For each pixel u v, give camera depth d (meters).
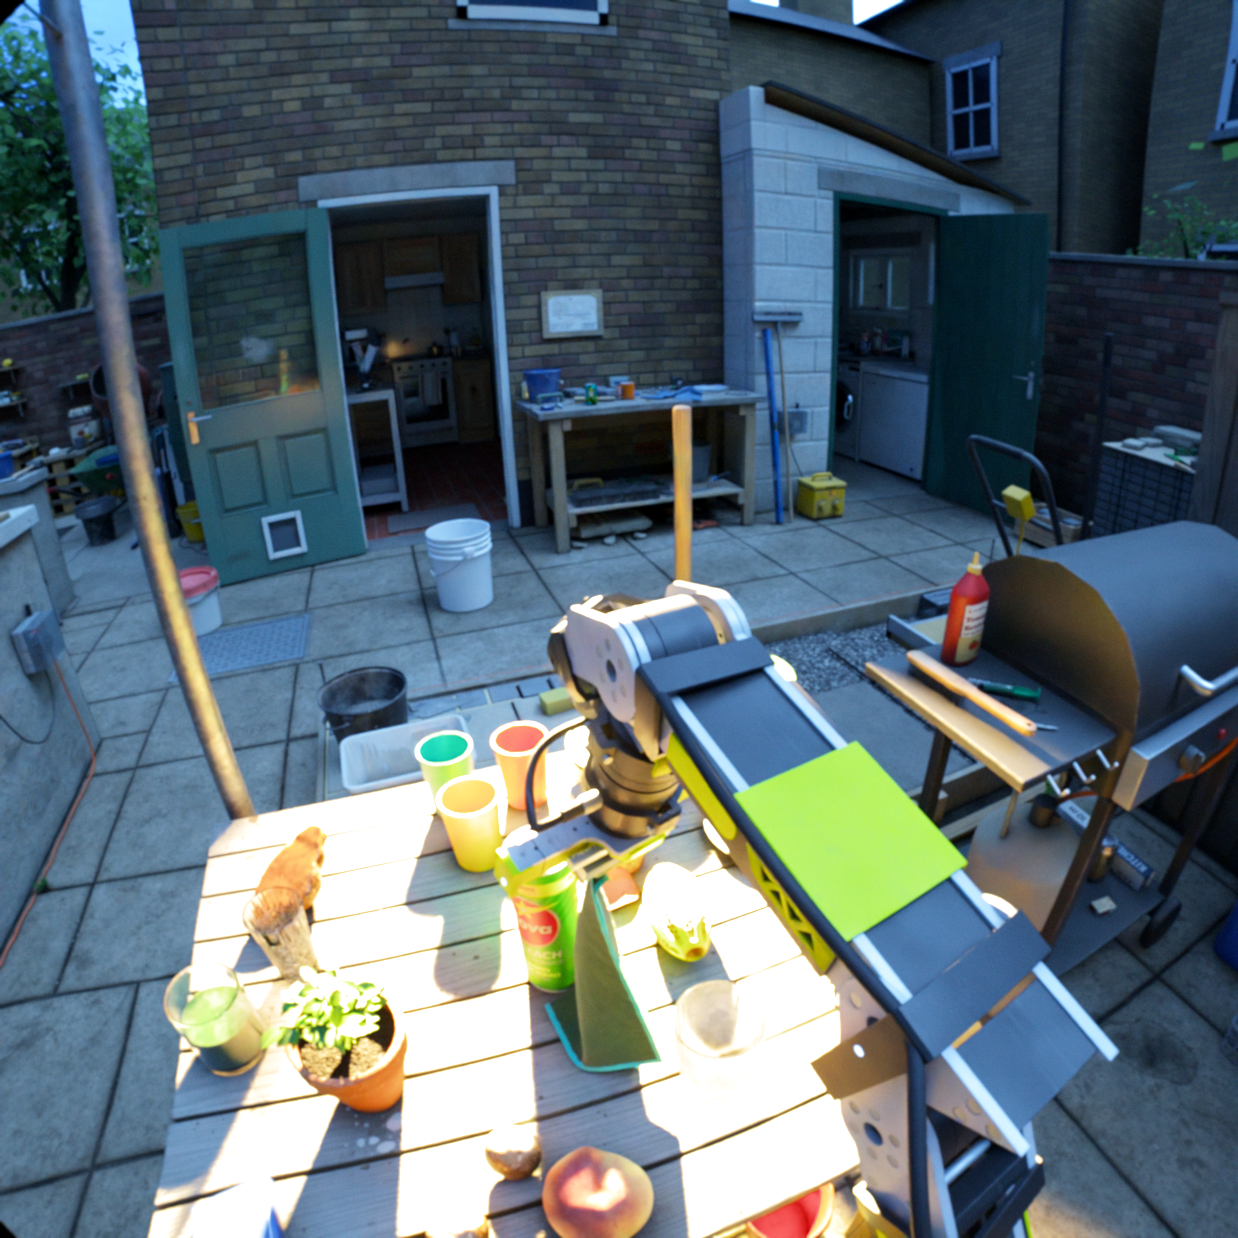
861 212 5.837
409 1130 0.516
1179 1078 1.052
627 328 4.172
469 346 7.094
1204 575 0.995
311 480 3.767
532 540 4.187
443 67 3.159
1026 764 0.860
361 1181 0.467
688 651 0.347
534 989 0.671
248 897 0.769
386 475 4.874
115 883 1.632
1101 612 0.905
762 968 0.688
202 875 1.700
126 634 3.158
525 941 0.643
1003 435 4.183
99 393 5.372
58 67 0.509
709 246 4.134
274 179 3.106
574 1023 0.631
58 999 1.266
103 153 0.563
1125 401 3.937
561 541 3.924
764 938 0.724
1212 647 0.933
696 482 4.365
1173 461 3.057
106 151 0.567
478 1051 0.600
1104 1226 0.855
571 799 0.472
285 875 0.747
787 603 3.266
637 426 4.448
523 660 2.836
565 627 0.406
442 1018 0.634
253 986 0.648
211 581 3.098
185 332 3.115
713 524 4.319
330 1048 0.515
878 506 4.685
